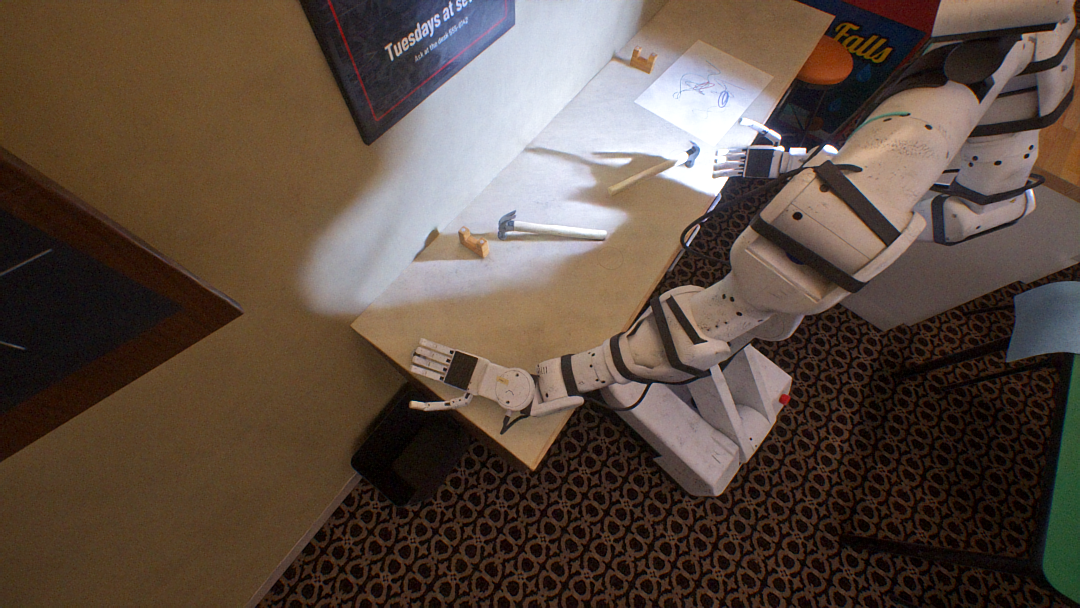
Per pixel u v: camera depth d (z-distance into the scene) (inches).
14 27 13.82
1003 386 75.07
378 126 28.57
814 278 21.00
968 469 68.92
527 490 66.10
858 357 76.80
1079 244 51.32
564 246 44.20
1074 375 45.91
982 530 65.12
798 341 77.88
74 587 29.36
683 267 84.14
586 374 30.94
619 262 43.51
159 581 37.23
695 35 59.86
